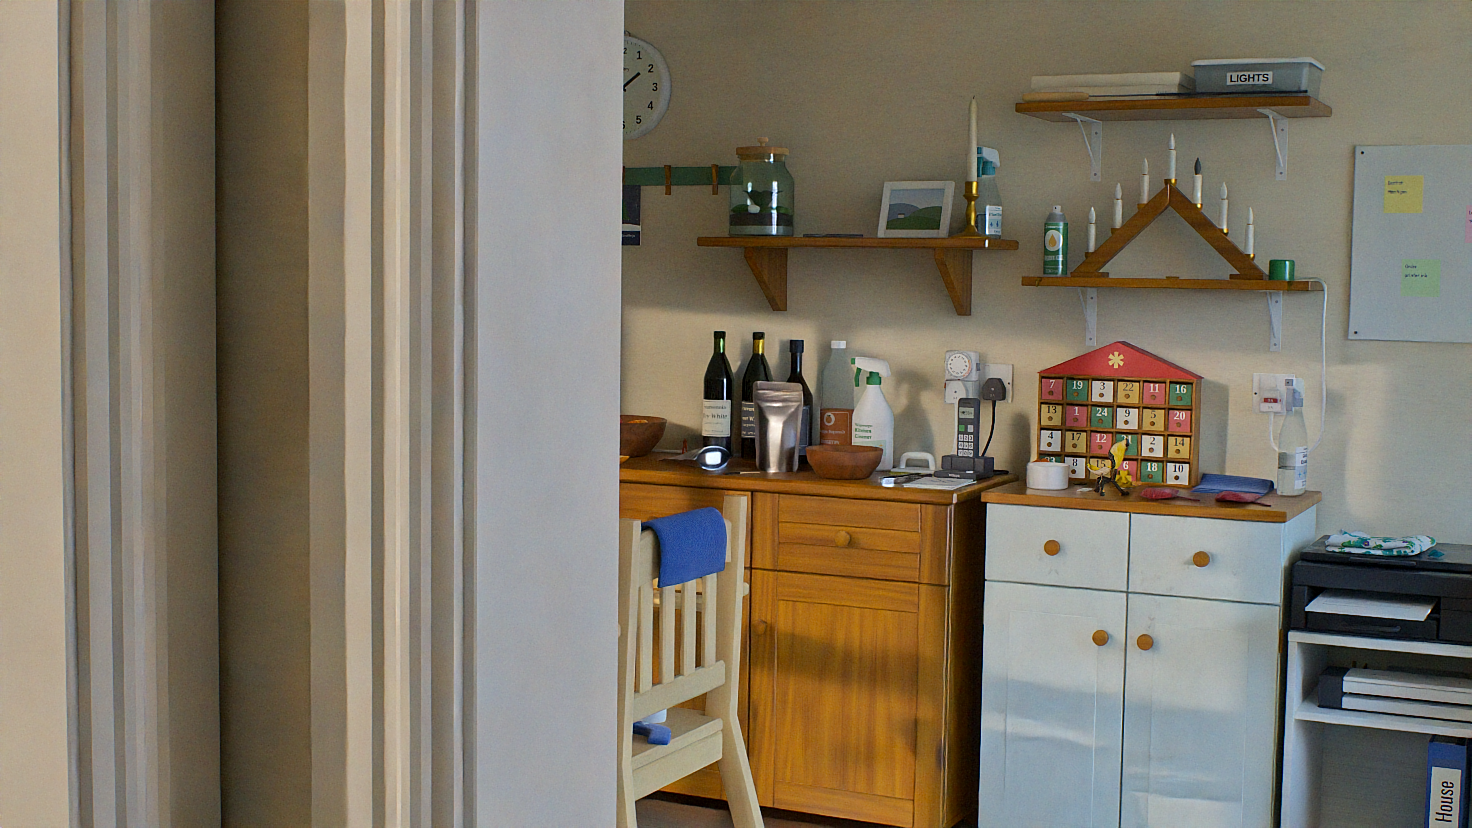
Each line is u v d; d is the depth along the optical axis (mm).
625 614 2566
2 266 783
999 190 4221
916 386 4340
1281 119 3932
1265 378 3979
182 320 807
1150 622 3729
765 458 4189
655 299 4627
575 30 833
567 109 830
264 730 839
